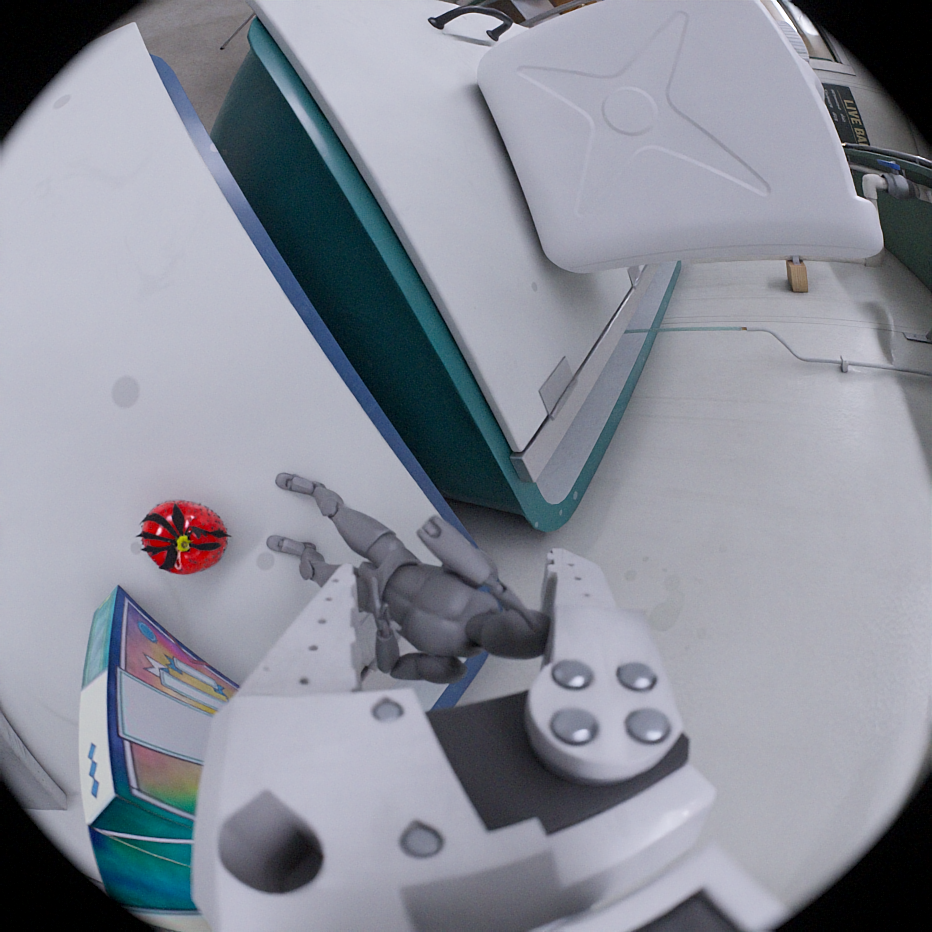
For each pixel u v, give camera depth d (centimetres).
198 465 13.7
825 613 18.7
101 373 9.9
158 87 6.6
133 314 10.5
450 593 9.2
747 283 61.9
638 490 39.7
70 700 7.5
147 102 6.7
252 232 14.8
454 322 24.2
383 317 27.3
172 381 12.5
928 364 21.4
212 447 14.2
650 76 12.9
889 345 28.9
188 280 12.1
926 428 18.8
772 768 13.0
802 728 13.7
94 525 10.1
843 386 31.5
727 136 12.8
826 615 18.5
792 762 12.2
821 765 10.2
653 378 53.4
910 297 29.2
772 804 10.7
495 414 29.0
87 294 8.6
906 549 15.5
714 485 34.6
